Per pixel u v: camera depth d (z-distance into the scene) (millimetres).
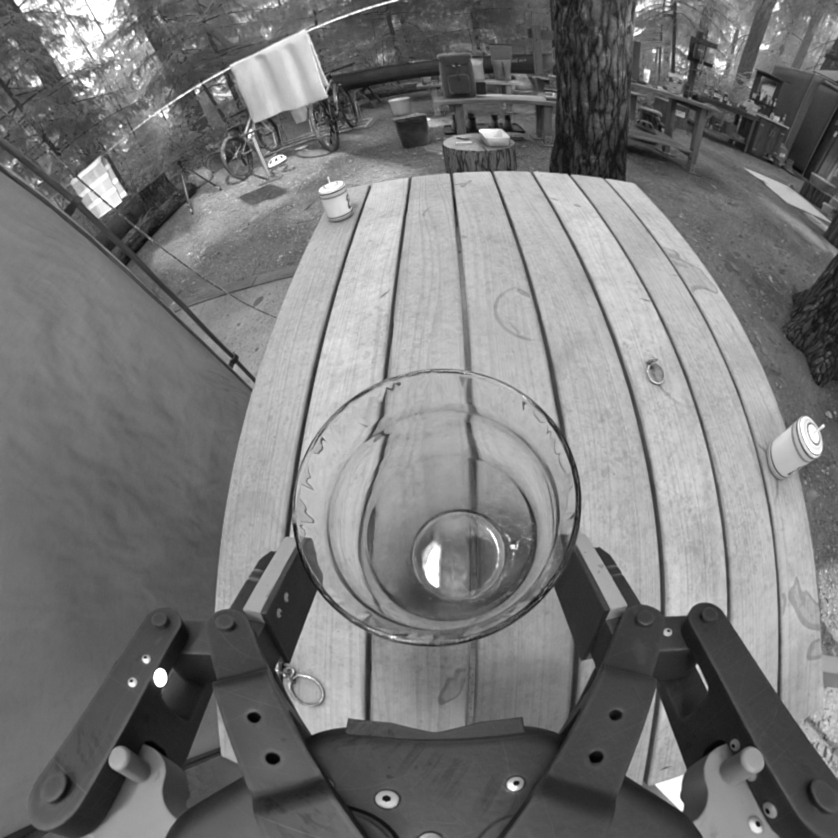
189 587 491
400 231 418
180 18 2866
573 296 322
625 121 871
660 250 348
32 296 200
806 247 1352
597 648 67
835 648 364
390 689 186
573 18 519
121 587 333
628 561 203
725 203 1646
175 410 522
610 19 460
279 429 297
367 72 3264
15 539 168
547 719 158
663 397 256
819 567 536
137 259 398
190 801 449
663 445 237
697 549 192
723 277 1228
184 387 556
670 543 201
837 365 745
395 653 199
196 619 485
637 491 225
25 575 169
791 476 189
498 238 382
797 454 161
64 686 160
